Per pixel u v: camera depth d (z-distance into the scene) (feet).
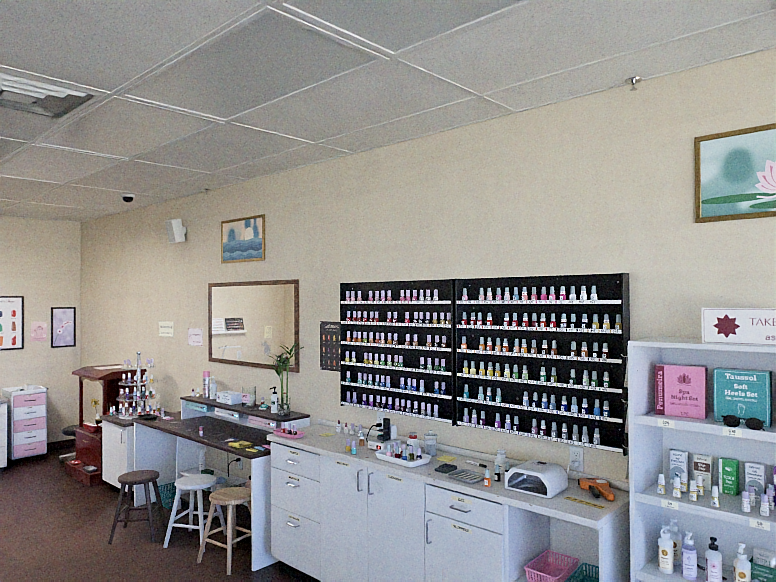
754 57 7.578
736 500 7.298
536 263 9.699
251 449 12.844
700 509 6.960
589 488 8.573
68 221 23.174
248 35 7.001
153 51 7.437
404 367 11.356
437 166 11.128
